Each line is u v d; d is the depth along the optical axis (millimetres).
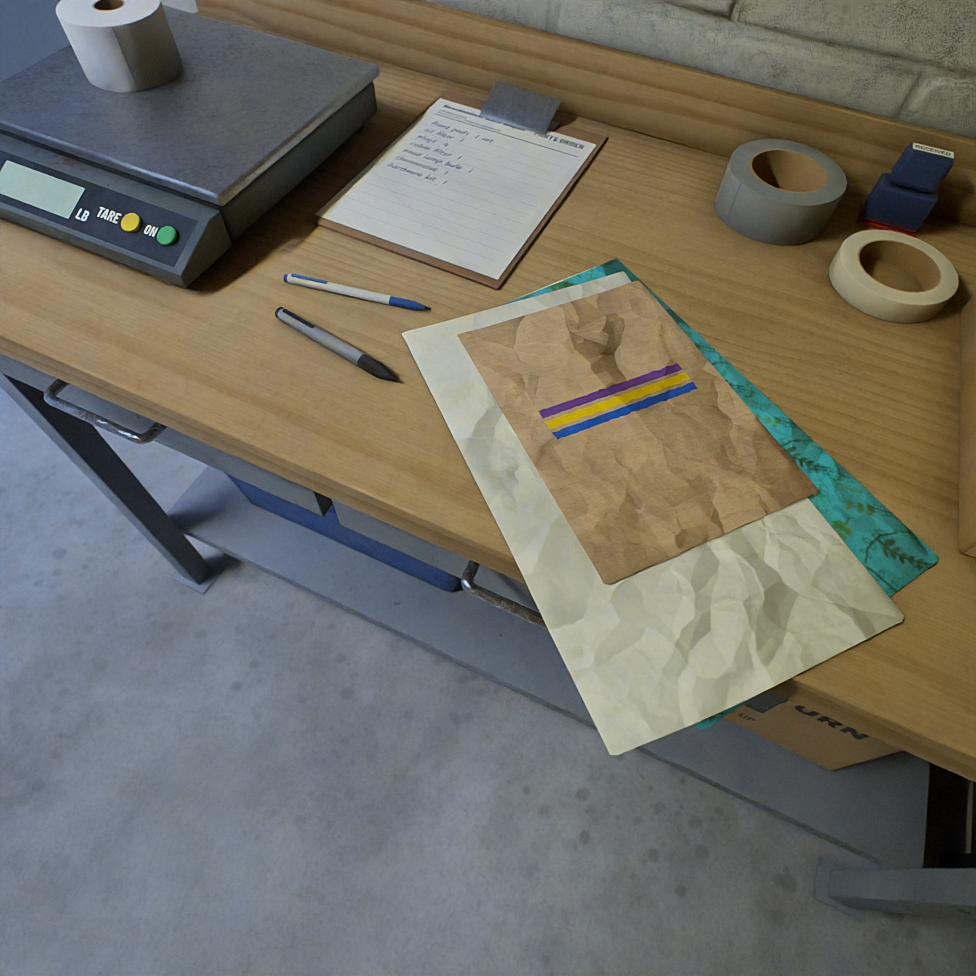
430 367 550
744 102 701
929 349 592
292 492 647
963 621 445
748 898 1078
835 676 420
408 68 838
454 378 545
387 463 497
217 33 732
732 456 511
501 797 1146
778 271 645
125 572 1350
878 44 625
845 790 992
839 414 544
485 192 690
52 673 1231
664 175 729
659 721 423
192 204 584
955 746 399
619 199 700
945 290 602
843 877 1057
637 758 1192
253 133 623
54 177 605
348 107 694
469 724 1212
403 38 809
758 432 524
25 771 1137
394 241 638
